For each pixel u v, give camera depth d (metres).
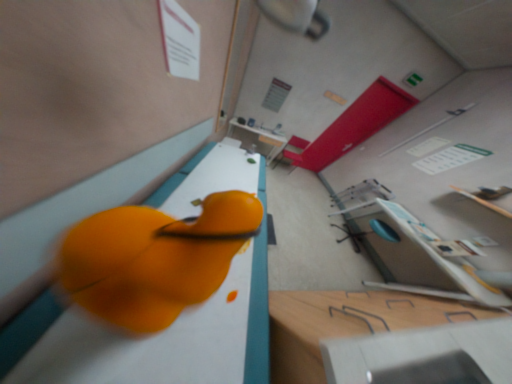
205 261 0.102
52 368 0.236
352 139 2.326
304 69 1.496
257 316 0.385
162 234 0.107
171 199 0.587
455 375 0.302
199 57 0.562
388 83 1.564
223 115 1.366
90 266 0.094
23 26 0.166
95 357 0.257
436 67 1.422
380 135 2.058
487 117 1.182
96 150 0.311
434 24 1.119
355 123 2.067
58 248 0.097
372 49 1.332
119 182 0.403
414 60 1.384
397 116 1.891
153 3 0.301
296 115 1.962
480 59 1.245
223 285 0.414
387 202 1.414
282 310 0.511
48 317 0.272
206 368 0.290
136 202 0.546
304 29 0.219
